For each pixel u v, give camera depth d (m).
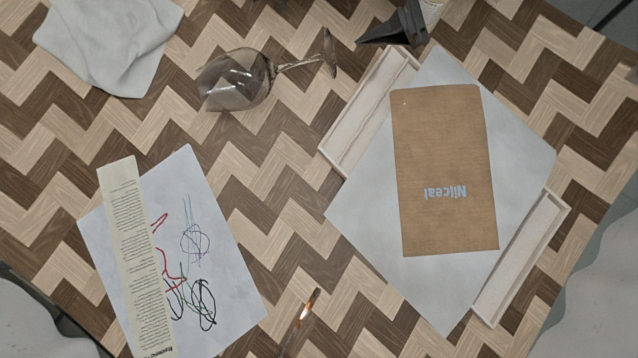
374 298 0.622
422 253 0.606
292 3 0.679
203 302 0.619
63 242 0.629
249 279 0.623
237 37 0.671
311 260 0.628
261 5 0.678
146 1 0.650
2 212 0.634
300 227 0.634
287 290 0.622
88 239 0.629
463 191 0.619
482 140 0.627
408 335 0.616
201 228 0.632
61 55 0.655
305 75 0.664
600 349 0.532
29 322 0.576
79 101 0.656
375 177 0.620
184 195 0.638
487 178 0.621
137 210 0.634
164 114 0.654
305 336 0.614
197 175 0.642
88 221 0.632
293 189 0.641
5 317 0.554
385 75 0.656
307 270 0.626
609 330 0.548
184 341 0.612
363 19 0.676
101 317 0.616
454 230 0.612
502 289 0.616
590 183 0.646
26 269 0.624
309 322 0.617
